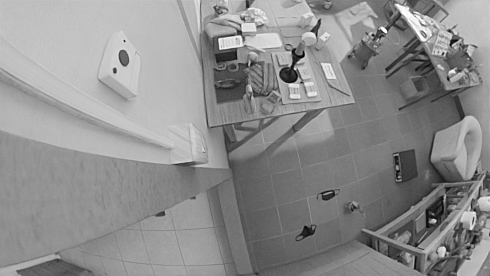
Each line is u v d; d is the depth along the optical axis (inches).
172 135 11.79
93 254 42.09
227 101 29.78
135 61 6.91
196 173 15.74
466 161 46.06
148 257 46.49
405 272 22.29
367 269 31.60
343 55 76.25
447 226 23.55
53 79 2.43
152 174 7.62
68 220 2.20
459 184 40.68
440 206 46.73
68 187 2.58
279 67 31.97
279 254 50.76
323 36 31.54
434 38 48.24
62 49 2.86
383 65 77.32
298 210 55.83
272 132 63.32
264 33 34.72
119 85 5.70
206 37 33.95
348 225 54.32
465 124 43.96
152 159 8.75
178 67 16.58
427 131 67.99
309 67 32.43
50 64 2.46
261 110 29.08
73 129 3.47
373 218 55.06
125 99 6.85
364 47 64.55
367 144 63.92
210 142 29.62
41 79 2.00
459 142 44.56
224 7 33.71
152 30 10.22
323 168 60.44
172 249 48.77
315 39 32.25
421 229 43.42
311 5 86.58
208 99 29.90
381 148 63.75
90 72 4.38
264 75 30.55
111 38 5.30
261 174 58.93
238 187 57.26
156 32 10.98
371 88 71.96
